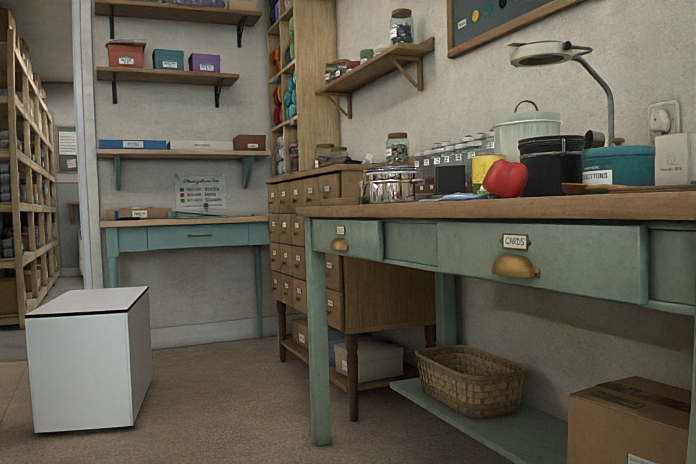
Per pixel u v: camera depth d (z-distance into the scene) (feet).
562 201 2.697
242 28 11.224
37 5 15.213
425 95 7.616
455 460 5.963
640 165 3.392
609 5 4.798
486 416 5.476
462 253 3.526
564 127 5.375
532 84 5.742
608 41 4.842
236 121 11.612
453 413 5.644
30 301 15.721
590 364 5.217
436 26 7.299
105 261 10.842
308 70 10.135
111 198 10.835
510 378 5.504
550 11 5.352
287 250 8.887
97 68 9.931
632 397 3.979
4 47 13.558
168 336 11.280
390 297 7.169
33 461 6.133
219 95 11.204
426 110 7.608
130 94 10.880
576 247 2.677
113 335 6.914
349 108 9.828
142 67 10.357
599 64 4.952
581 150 3.913
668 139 3.987
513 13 5.897
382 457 6.085
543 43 3.966
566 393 5.512
